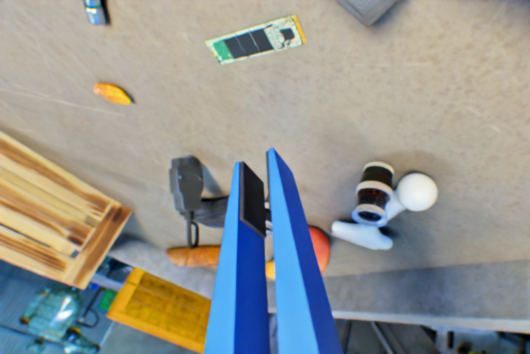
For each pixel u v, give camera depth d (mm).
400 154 287
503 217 314
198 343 1489
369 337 2210
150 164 481
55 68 351
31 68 367
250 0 211
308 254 122
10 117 505
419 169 295
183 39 258
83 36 293
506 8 168
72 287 3661
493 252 373
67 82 367
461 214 332
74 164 591
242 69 264
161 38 265
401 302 473
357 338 2167
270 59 246
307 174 364
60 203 805
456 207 325
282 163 149
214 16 231
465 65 201
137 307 1432
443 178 295
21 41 330
